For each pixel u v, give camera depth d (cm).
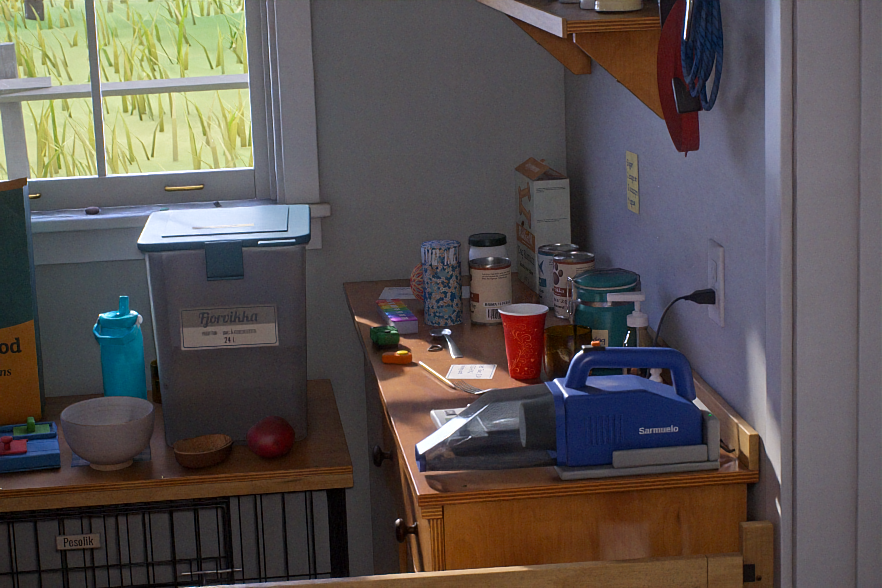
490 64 384.7
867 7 230.5
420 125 385.5
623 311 307.6
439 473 262.8
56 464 337.4
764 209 249.8
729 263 268.8
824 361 240.1
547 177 383.8
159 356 344.7
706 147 277.6
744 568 246.7
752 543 246.8
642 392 258.2
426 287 348.6
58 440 355.4
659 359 261.1
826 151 234.7
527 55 385.2
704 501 260.4
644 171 319.0
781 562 246.4
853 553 245.7
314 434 353.1
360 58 381.4
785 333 240.2
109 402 344.2
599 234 360.4
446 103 385.2
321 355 392.5
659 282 313.0
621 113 334.3
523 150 389.0
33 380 365.7
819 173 235.1
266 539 398.9
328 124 383.3
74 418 340.6
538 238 370.2
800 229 236.3
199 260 371.6
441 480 259.7
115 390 348.4
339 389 394.4
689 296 275.8
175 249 337.2
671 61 272.0
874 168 234.6
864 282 237.4
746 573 246.9
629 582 243.9
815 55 232.1
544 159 375.4
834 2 231.1
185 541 397.0
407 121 385.0
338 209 386.9
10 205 358.5
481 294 346.9
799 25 231.2
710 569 244.4
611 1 284.3
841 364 240.4
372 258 389.7
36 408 366.9
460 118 386.2
